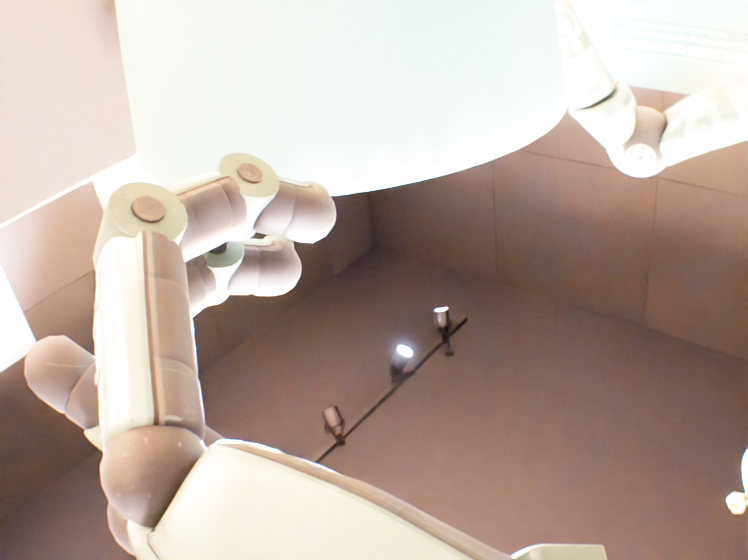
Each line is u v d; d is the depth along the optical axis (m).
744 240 3.378
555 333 4.263
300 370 4.296
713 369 3.701
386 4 0.269
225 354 4.538
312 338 4.589
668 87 3.241
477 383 3.957
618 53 3.337
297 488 0.070
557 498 3.110
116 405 0.075
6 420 3.245
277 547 0.066
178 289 0.090
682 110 0.565
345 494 0.071
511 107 0.318
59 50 0.752
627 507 2.976
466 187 4.614
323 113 0.288
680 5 2.952
